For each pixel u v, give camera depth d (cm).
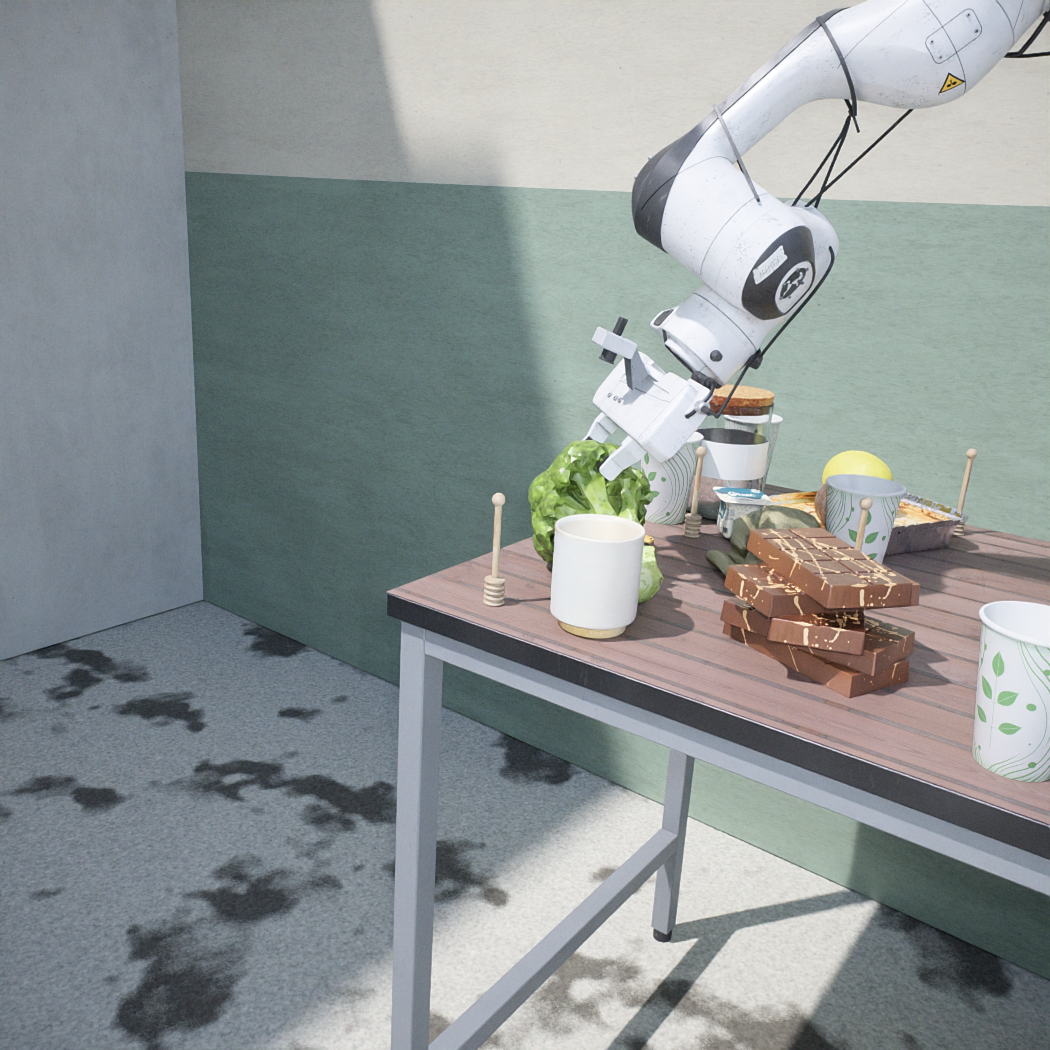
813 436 176.2
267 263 256.1
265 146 247.8
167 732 230.6
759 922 179.6
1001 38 85.2
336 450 254.3
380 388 240.1
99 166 251.1
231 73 250.0
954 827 71.2
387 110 221.3
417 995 111.9
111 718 235.4
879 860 184.8
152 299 270.0
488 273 213.1
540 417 212.3
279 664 266.9
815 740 75.2
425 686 100.5
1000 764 71.7
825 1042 154.6
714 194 90.4
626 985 163.2
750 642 90.9
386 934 171.3
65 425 259.0
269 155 247.6
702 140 92.6
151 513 284.5
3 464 248.9
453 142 211.9
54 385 254.4
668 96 180.3
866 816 74.9
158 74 257.8
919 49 84.9
